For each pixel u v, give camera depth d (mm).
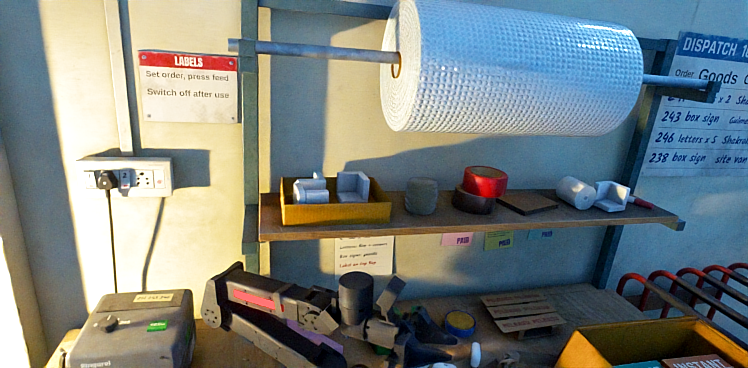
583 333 990
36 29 814
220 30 903
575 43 818
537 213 1057
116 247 994
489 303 1225
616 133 1293
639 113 1259
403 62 813
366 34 990
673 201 1463
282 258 1123
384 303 701
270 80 966
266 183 1043
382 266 1215
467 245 1272
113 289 1025
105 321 799
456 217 986
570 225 1034
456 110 790
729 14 1262
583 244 1411
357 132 1064
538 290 1378
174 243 1029
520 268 1368
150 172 923
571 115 864
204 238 1046
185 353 877
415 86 748
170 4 862
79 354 748
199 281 1080
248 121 926
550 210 1086
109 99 888
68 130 886
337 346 991
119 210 968
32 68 833
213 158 988
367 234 885
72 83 860
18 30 807
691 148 1396
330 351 840
